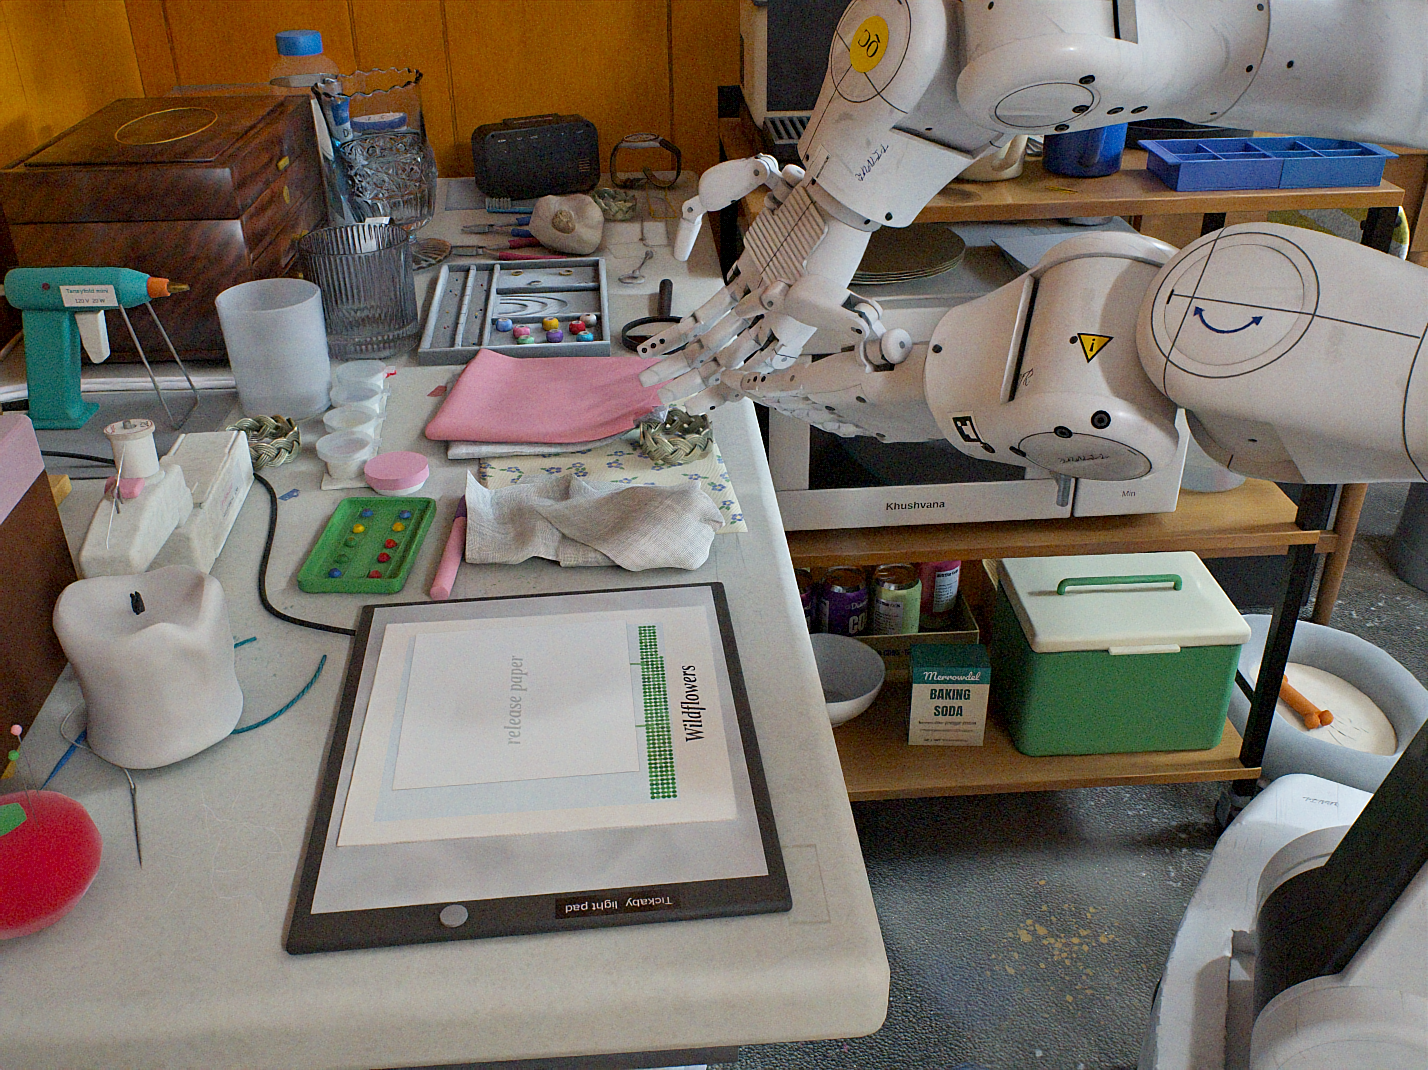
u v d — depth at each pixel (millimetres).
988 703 1676
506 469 879
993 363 623
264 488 863
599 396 959
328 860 554
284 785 606
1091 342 581
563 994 504
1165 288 554
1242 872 1097
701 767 601
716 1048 540
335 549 787
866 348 689
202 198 974
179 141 1023
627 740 618
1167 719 1561
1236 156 1252
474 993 503
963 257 1358
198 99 1160
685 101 1532
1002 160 1232
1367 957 834
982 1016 1402
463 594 747
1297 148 1284
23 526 648
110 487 727
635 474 869
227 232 987
